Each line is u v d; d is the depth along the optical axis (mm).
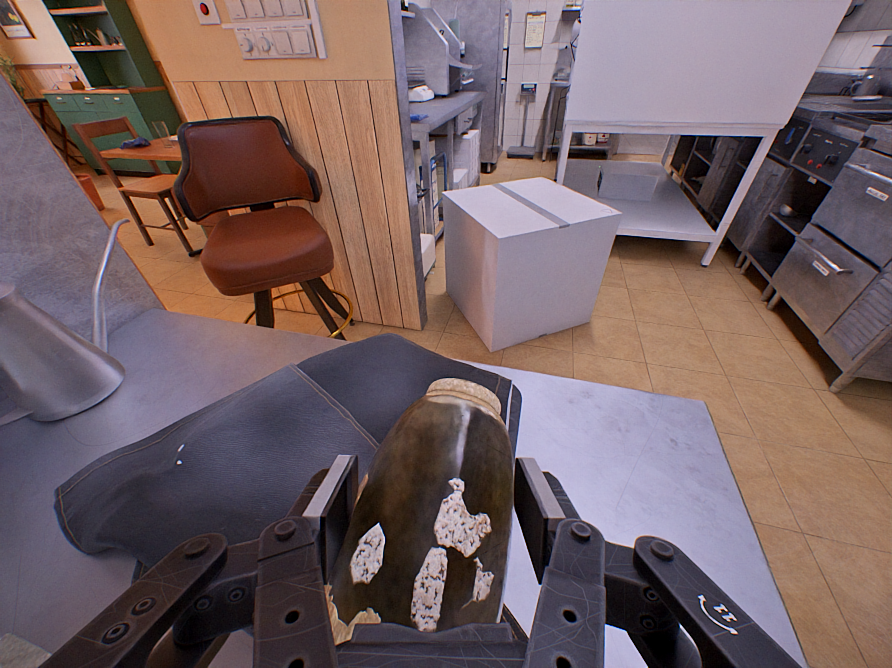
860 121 1509
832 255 1486
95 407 391
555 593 67
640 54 1709
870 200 1350
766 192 1991
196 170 1214
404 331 1827
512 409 372
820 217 1580
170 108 3952
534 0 3973
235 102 1311
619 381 1523
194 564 77
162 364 443
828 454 1234
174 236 2862
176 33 1210
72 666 56
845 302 1392
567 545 86
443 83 2631
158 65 3744
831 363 1582
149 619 65
